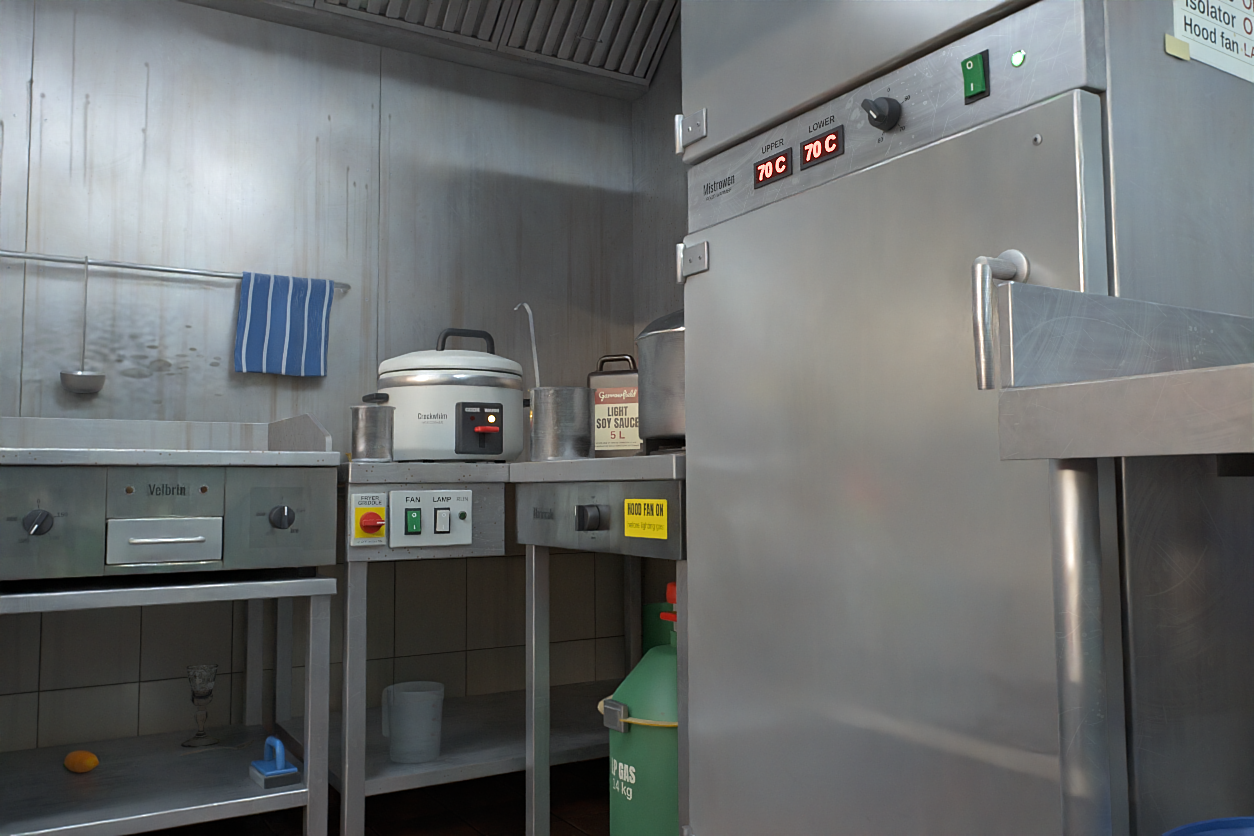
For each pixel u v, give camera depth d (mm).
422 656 2726
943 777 1108
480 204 2888
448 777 2036
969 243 1100
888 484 1191
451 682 2764
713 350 1499
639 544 1682
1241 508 1092
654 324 1917
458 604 2788
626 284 3125
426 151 2813
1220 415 695
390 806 2560
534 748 2042
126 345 2392
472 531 2070
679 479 1585
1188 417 713
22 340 2292
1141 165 1036
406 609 2712
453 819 2460
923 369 1150
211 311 2495
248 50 2581
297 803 1889
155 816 1765
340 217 2676
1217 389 697
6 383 2262
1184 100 1085
